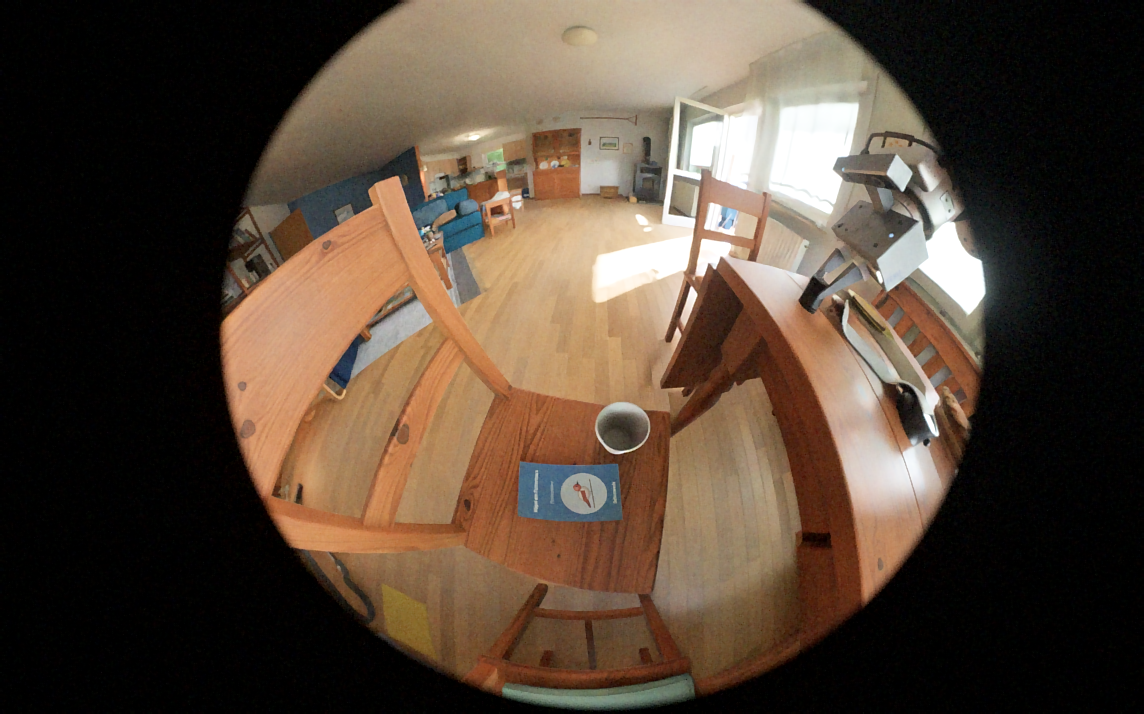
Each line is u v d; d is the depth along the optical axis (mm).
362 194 1734
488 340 1090
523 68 898
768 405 792
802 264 1044
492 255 1944
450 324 240
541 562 162
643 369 988
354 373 733
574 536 208
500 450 312
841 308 154
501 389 368
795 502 384
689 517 478
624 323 1215
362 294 102
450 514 403
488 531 188
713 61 582
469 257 1956
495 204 2166
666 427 363
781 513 375
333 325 69
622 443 337
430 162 3130
